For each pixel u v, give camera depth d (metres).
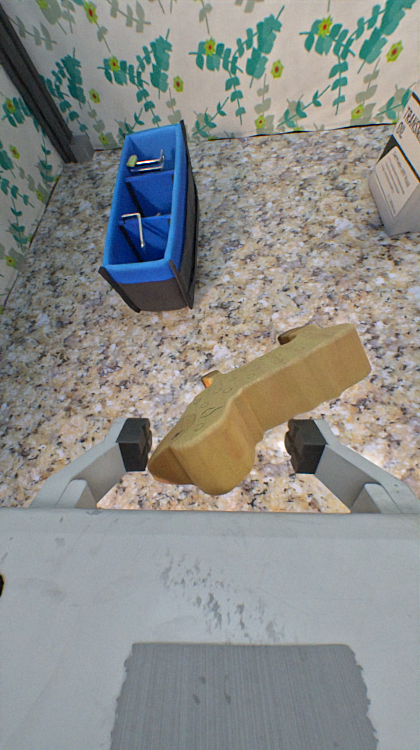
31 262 0.514
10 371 0.441
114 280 0.327
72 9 0.389
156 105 0.490
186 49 0.408
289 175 0.464
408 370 0.329
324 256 0.401
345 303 0.371
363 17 0.352
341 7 0.347
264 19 0.369
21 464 0.384
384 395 0.325
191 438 0.079
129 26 0.396
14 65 0.433
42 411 0.406
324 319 0.369
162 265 0.292
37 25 0.412
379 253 0.386
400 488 0.070
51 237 0.526
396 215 0.364
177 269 0.316
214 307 0.408
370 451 0.309
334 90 0.427
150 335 0.413
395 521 0.055
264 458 0.327
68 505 0.066
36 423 0.401
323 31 0.371
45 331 0.454
